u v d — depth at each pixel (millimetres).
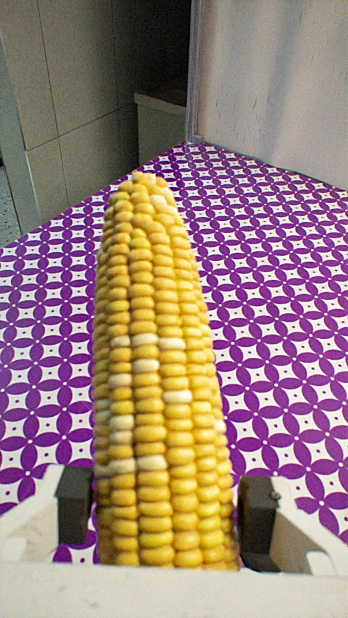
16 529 120
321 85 823
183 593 96
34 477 468
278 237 780
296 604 95
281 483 146
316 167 915
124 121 1448
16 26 1013
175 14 1427
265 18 815
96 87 1288
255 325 631
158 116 1317
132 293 151
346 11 736
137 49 1356
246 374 570
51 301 654
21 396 538
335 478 476
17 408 526
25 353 584
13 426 509
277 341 611
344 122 831
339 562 116
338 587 100
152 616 91
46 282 682
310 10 760
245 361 585
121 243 160
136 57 1367
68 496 134
